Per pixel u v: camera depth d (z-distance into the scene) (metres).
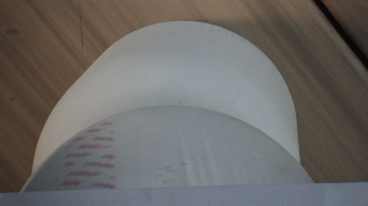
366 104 0.263
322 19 0.259
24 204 0.082
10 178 0.275
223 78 0.210
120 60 0.216
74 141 0.165
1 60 0.267
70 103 0.210
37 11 0.263
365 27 0.259
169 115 0.165
